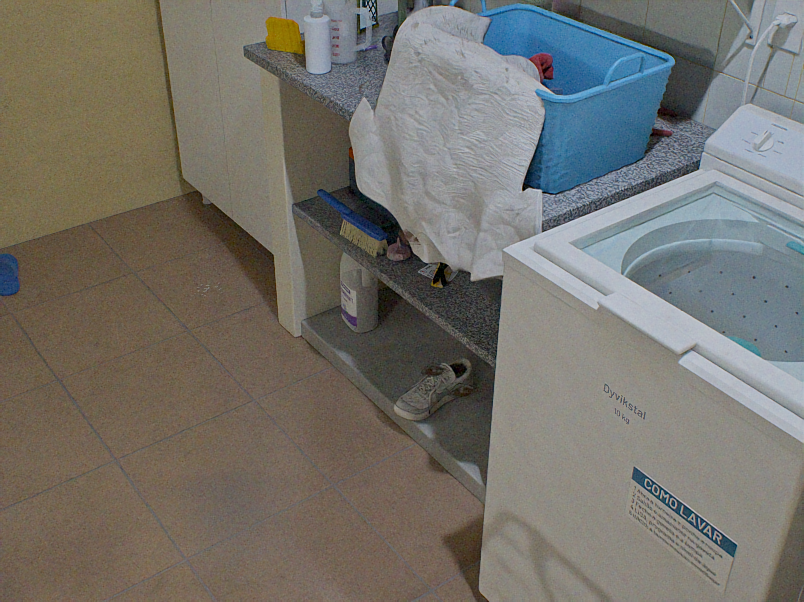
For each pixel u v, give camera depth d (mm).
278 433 2618
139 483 2462
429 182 1986
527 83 1782
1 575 2225
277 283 2937
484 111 1853
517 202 1827
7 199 3304
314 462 2530
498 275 1916
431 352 2819
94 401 2718
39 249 3369
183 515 2376
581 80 2106
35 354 2889
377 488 2456
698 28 2096
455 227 1997
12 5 3030
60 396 2734
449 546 2305
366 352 2815
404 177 2077
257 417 2670
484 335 2224
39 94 3205
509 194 1833
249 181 3130
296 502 2414
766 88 2010
